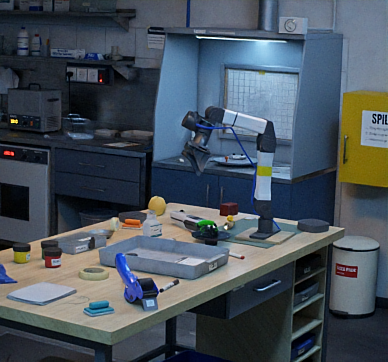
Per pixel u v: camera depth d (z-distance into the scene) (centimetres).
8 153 679.2
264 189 414.2
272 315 420.4
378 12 597.8
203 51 645.4
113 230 423.1
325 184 612.4
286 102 621.0
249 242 410.4
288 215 573.5
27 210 673.3
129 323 303.6
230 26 650.8
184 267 352.9
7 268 360.3
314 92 583.4
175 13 670.8
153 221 411.2
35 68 737.5
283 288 402.0
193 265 351.5
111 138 675.9
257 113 630.2
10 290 333.3
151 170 634.3
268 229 417.0
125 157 627.2
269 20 619.0
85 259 376.7
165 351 488.5
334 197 627.0
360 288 597.2
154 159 616.8
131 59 691.8
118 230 425.9
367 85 607.9
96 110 713.8
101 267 357.1
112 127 706.8
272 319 420.7
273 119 627.2
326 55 592.4
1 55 724.7
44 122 686.4
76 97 721.4
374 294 604.8
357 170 587.7
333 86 606.3
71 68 693.1
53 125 695.1
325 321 447.1
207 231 408.5
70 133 667.4
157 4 677.1
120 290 338.0
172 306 323.4
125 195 631.0
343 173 592.6
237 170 593.4
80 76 689.9
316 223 435.1
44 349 531.1
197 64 647.4
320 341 447.2
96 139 669.1
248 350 428.7
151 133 686.6
